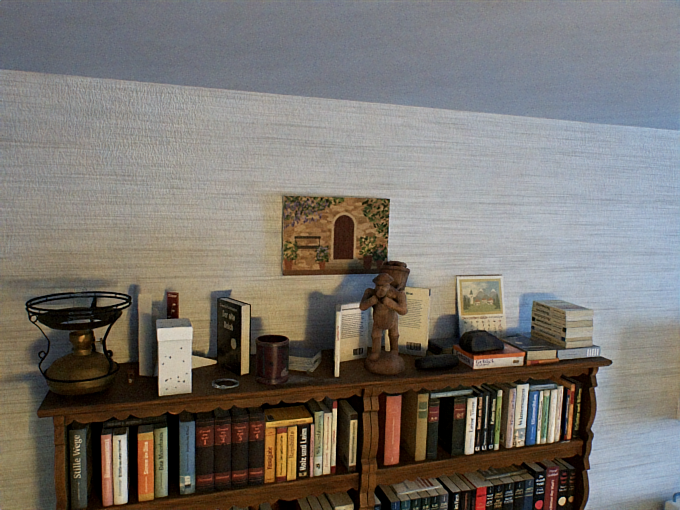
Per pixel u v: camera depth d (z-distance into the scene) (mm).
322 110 1847
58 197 1624
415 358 1875
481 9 932
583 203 2245
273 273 1861
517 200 2140
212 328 1817
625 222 2328
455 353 1885
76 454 1446
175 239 1745
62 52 1323
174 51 1280
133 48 1265
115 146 1656
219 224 1784
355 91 1704
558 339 1947
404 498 1801
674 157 2372
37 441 1687
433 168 2007
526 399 1903
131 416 1525
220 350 1720
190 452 1541
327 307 1939
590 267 2297
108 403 1403
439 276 2069
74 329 1372
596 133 2223
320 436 1662
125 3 958
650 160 2331
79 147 1625
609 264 2327
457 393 1821
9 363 1635
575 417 1980
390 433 1744
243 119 1768
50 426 1693
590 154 2226
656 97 1648
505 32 1056
